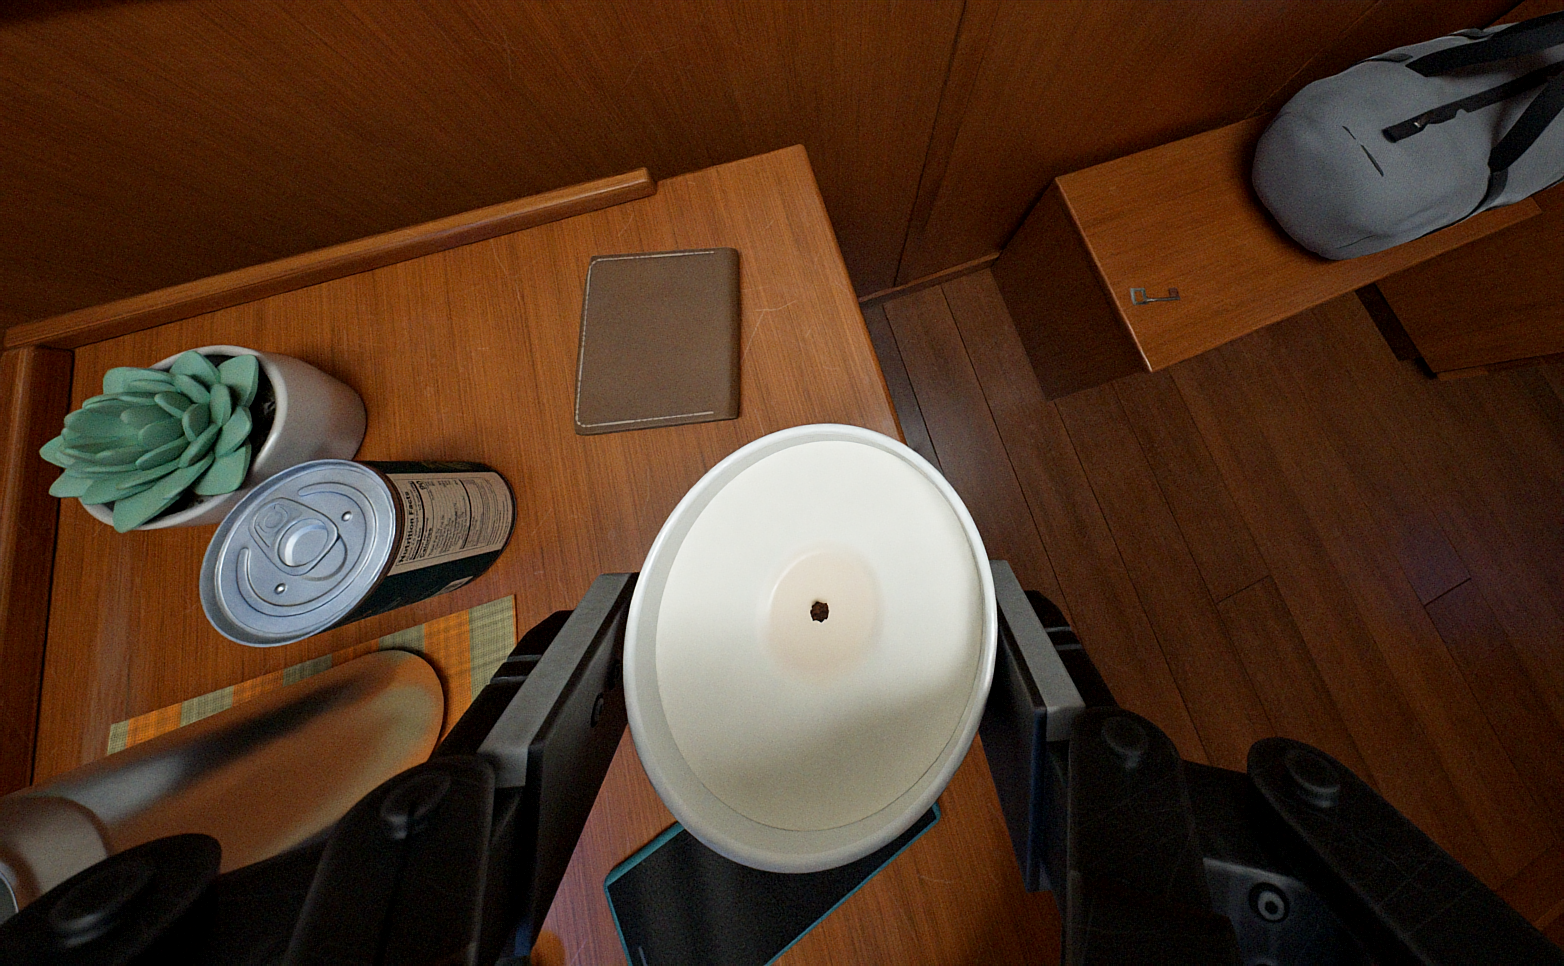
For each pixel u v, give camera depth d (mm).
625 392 352
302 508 245
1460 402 1344
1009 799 80
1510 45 669
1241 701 1074
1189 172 936
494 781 59
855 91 530
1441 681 1125
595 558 334
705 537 100
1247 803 64
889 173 713
